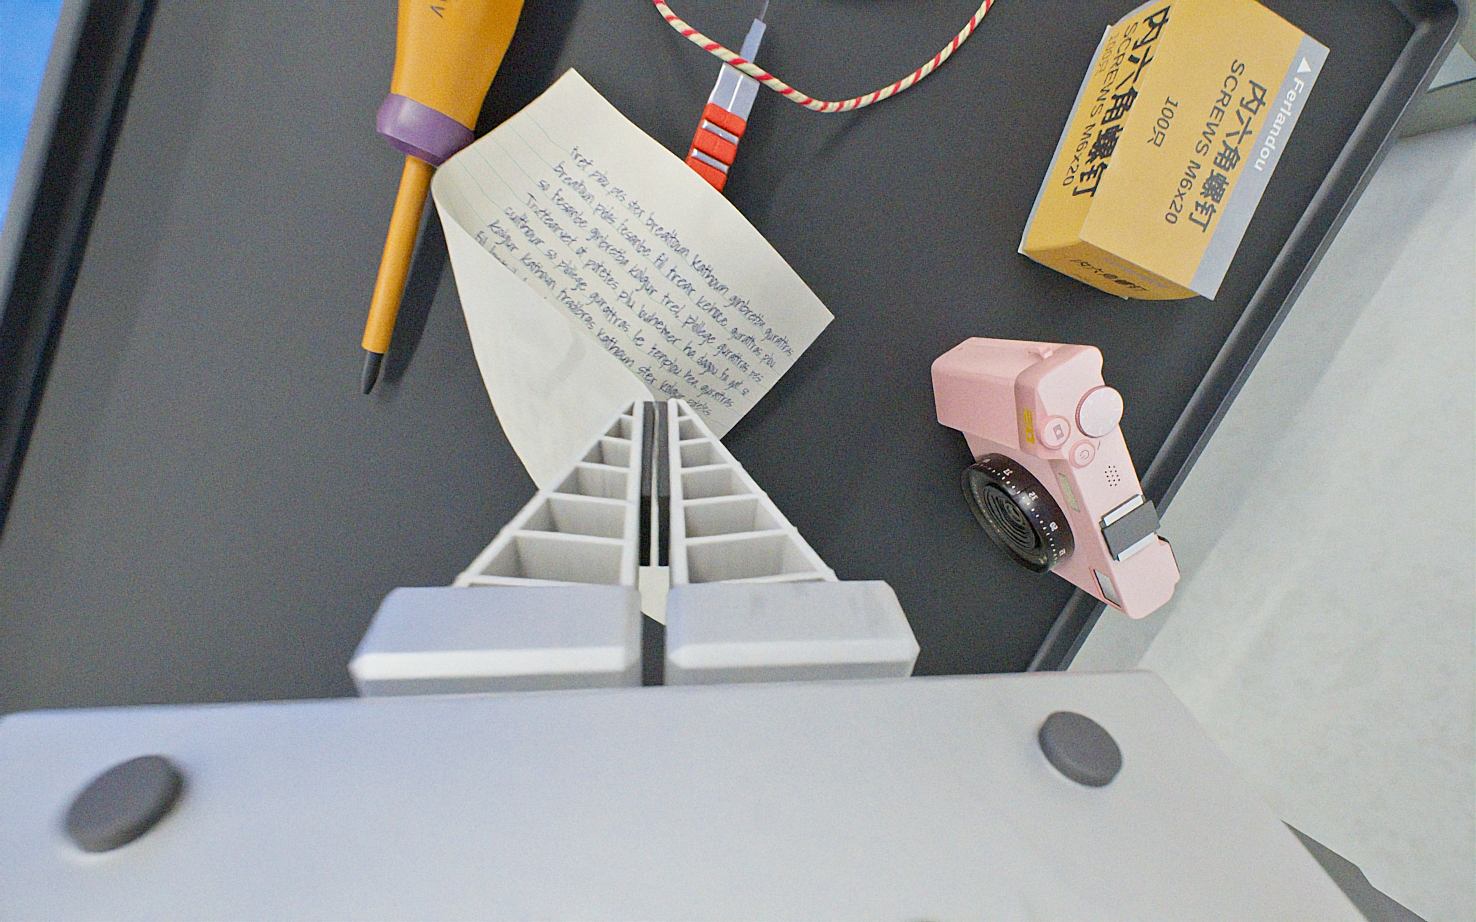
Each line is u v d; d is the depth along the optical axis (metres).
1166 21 0.215
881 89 0.237
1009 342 0.242
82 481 0.219
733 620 0.064
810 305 0.227
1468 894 0.233
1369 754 0.272
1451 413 0.293
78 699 0.238
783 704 0.051
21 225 0.187
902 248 0.255
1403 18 0.272
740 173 0.235
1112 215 0.222
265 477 0.230
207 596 0.237
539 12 0.209
